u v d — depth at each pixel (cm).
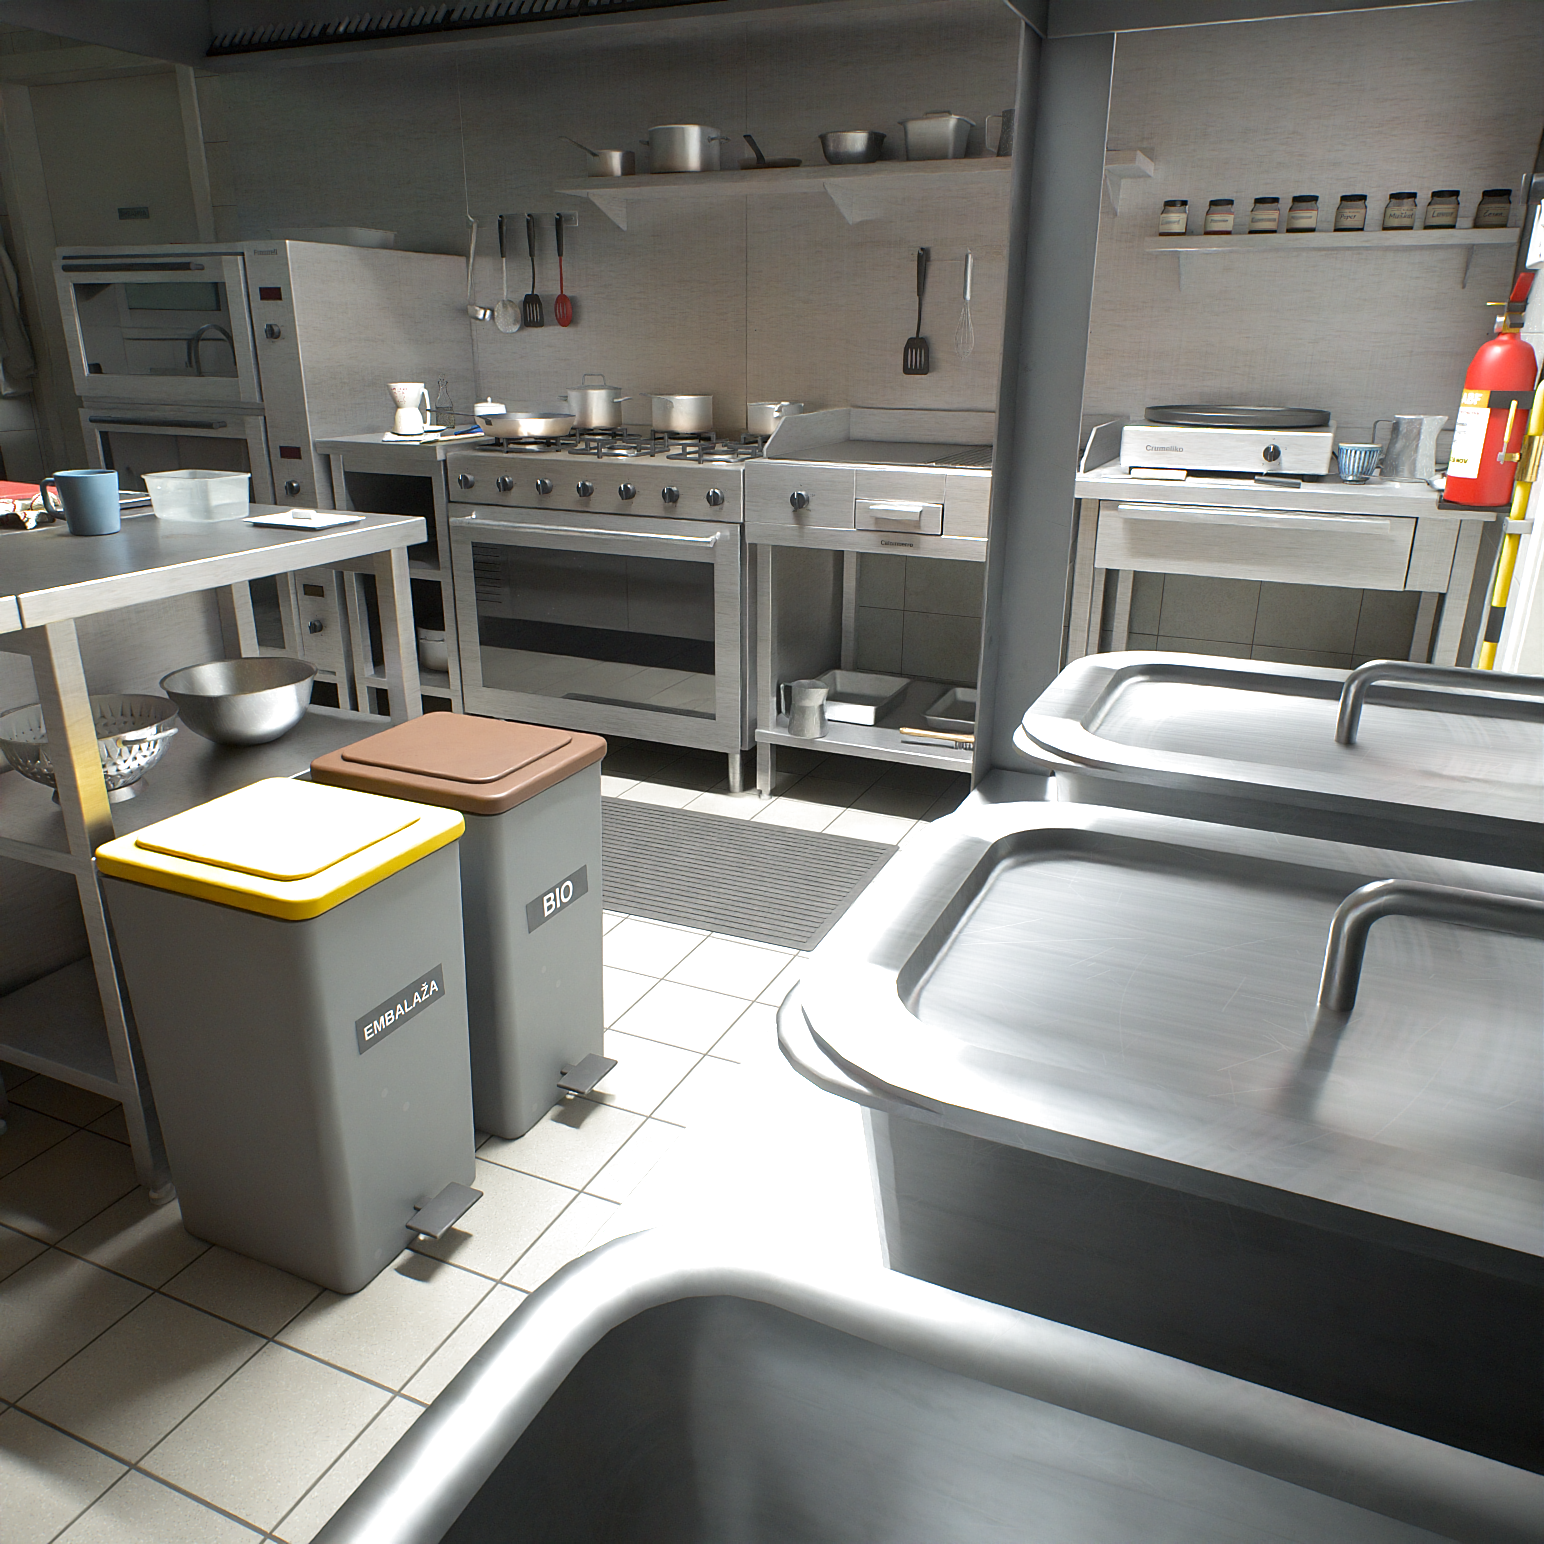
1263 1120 23.5
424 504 394.1
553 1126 194.5
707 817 317.5
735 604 309.8
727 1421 20.1
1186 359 317.5
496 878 174.5
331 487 356.6
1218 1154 22.5
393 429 352.7
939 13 316.5
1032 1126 23.3
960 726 322.5
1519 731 49.2
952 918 32.5
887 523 287.7
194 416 361.5
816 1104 41.1
